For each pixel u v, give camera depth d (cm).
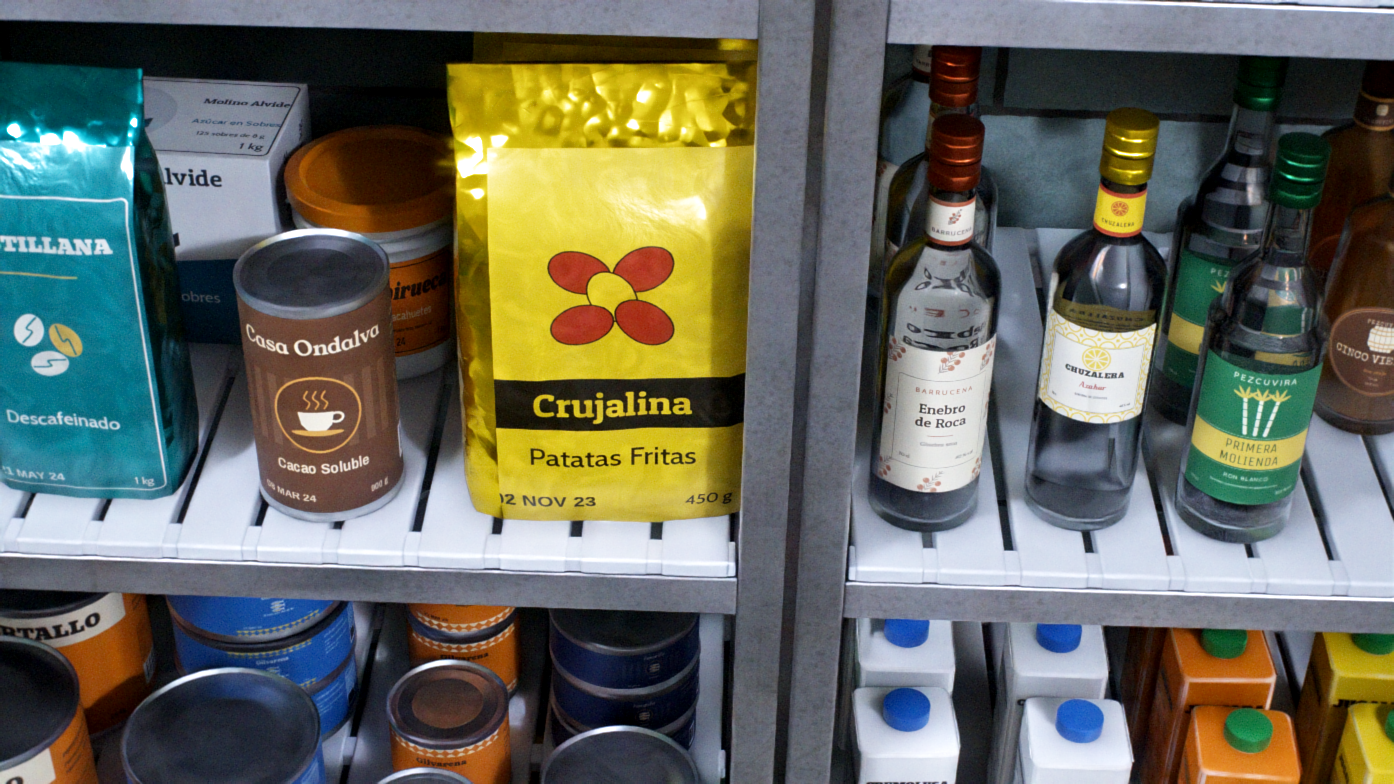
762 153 121.5
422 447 149.1
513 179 129.6
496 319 132.9
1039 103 170.2
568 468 139.4
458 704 173.1
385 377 138.9
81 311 134.4
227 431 150.3
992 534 142.3
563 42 141.6
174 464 143.0
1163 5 115.8
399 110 172.3
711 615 195.6
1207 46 117.1
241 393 154.1
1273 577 139.1
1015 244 173.0
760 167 122.1
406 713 172.1
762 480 135.1
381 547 140.1
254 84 159.1
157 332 137.3
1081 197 175.1
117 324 135.0
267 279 135.6
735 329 134.2
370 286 135.1
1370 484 147.5
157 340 137.5
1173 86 169.0
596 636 170.2
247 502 143.7
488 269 130.9
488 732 170.3
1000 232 174.6
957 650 192.3
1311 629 141.4
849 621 173.6
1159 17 116.2
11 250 132.3
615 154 130.0
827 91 120.4
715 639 193.0
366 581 141.3
